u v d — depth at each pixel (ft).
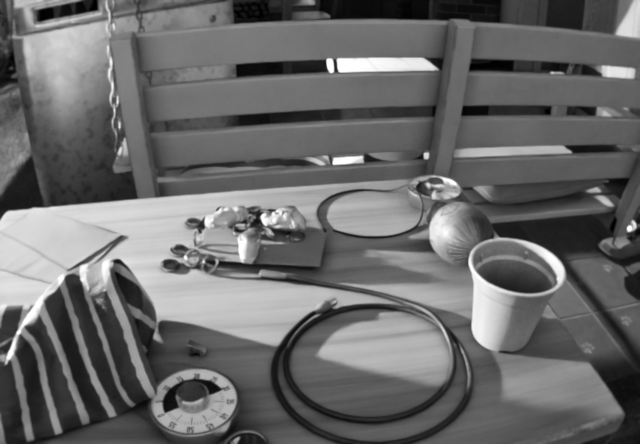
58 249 2.154
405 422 1.437
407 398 1.516
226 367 1.622
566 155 3.928
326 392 1.541
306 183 3.706
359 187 2.659
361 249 2.192
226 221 2.203
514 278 1.764
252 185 3.645
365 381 1.578
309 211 2.455
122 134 5.506
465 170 3.847
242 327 1.785
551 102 3.562
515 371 1.591
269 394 1.531
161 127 4.851
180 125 5.837
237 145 3.424
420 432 1.404
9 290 1.906
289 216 2.181
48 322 1.415
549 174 4.002
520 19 13.444
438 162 3.595
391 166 3.725
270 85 3.189
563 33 3.210
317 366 1.634
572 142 3.827
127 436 1.365
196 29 2.884
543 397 1.488
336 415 1.445
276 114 10.719
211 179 3.560
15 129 10.449
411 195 2.467
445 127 3.419
